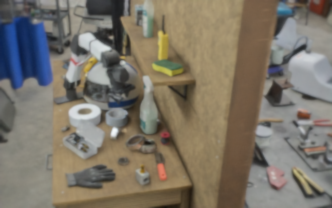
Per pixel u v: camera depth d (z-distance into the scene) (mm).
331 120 3977
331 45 5931
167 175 1711
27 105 4036
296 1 7652
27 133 3588
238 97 1230
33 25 3911
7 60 4029
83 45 1965
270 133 1994
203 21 1373
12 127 3667
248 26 1121
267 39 1155
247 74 1197
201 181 1554
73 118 2009
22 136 3543
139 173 1643
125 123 2060
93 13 4727
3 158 3254
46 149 3383
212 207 1449
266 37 1151
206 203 1515
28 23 4083
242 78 1200
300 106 2408
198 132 1538
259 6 1099
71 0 7264
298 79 4432
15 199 2840
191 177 1689
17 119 3793
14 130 3624
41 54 4062
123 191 1613
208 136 1425
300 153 1962
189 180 1687
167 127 2050
